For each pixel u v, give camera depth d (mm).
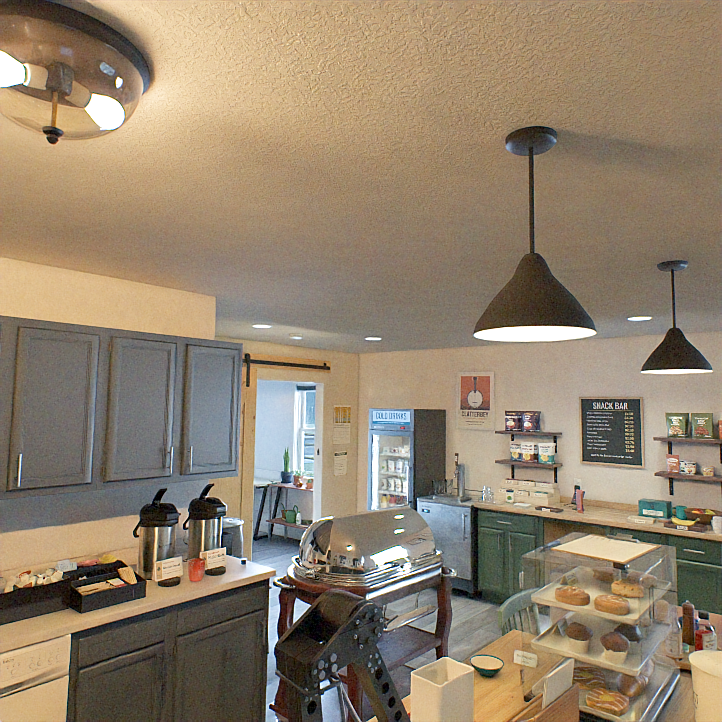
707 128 1368
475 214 1998
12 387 2422
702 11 970
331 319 4446
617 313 3974
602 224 2084
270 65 1142
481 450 6044
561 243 2329
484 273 2863
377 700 822
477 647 4295
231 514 5627
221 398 3206
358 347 6492
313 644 759
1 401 2389
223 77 1187
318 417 6746
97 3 973
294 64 1138
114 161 1606
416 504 5822
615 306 3709
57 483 2521
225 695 2781
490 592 5251
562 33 1032
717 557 4126
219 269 2865
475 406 6109
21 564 2691
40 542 2757
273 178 1709
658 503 4732
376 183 1735
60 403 2555
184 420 3018
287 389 8059
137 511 3134
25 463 2436
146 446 2855
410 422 5889
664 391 4962
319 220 2088
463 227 2143
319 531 2931
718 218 2001
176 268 2858
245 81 1200
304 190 1800
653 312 3911
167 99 1276
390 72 1160
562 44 1063
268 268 2828
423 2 958
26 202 1947
